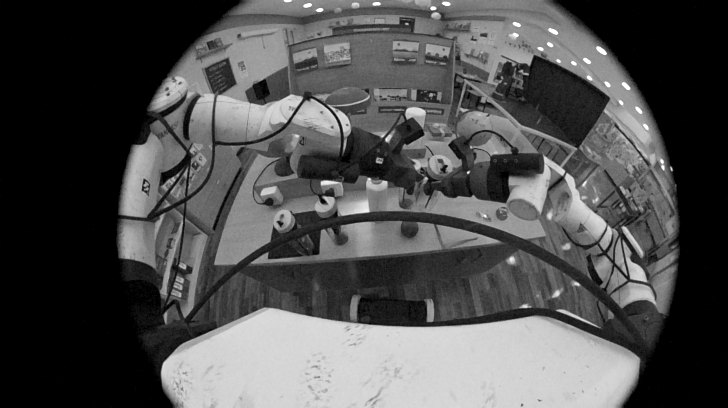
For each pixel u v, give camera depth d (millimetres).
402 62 1519
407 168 348
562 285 1443
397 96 1925
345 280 1038
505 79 1462
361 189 821
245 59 1461
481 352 52
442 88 1868
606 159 4584
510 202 261
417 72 1654
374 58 1436
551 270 1529
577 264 1577
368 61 1461
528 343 52
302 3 1281
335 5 2068
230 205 1700
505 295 1398
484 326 67
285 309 1234
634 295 77
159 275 647
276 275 849
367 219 79
